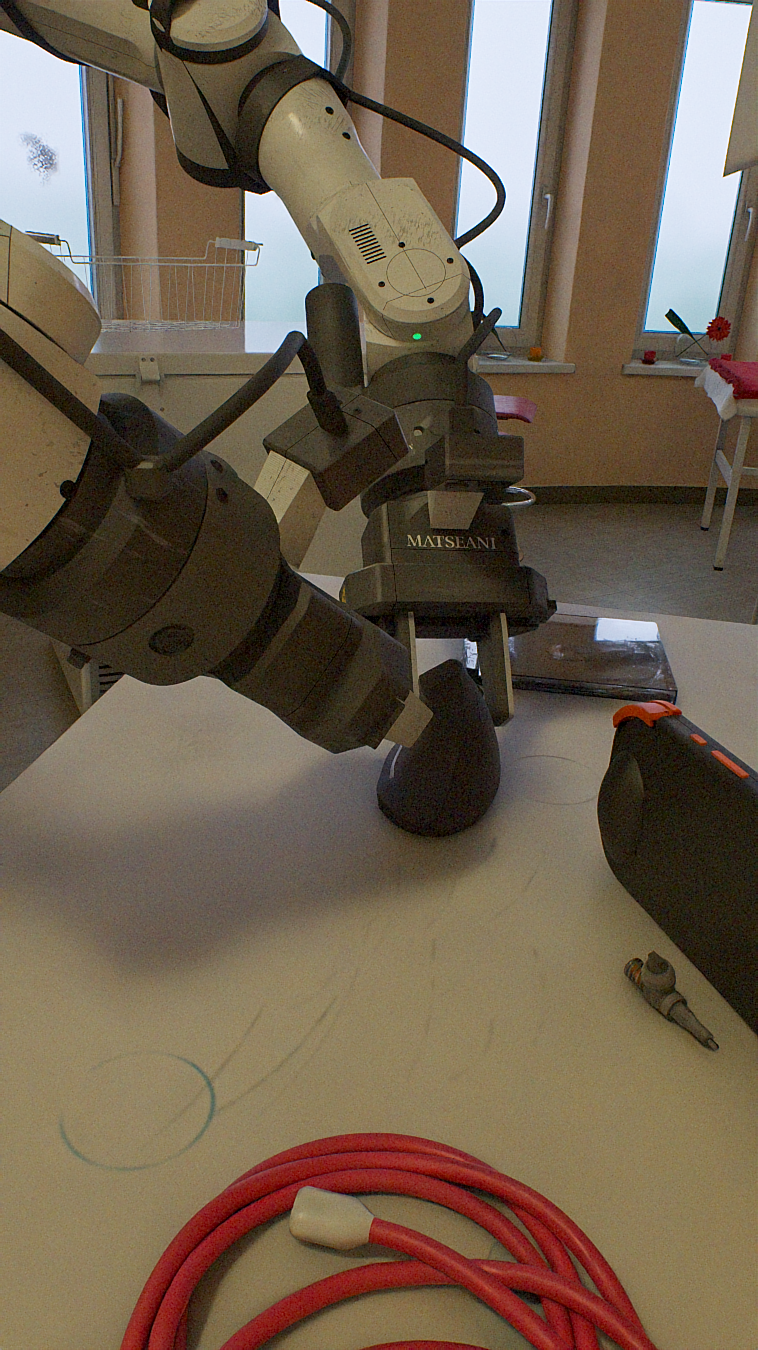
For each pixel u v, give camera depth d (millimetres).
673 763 442
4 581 353
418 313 607
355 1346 286
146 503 337
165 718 623
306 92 693
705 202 4390
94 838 503
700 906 431
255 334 2514
